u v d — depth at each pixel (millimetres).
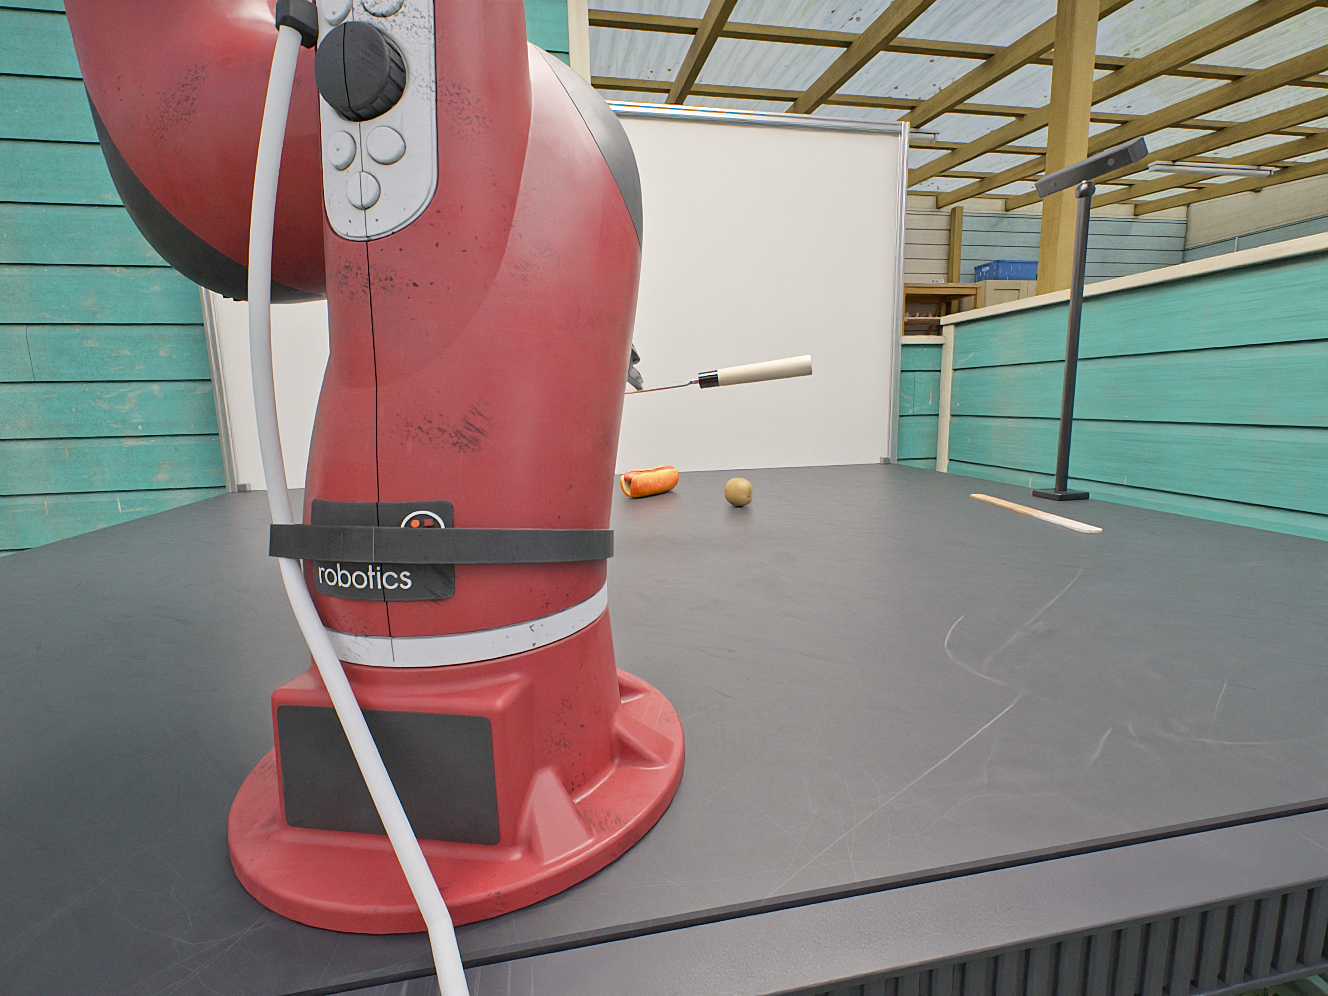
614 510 1015
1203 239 5543
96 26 311
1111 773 293
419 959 202
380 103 219
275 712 239
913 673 401
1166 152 3928
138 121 311
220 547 805
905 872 235
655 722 327
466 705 228
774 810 271
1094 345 1199
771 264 1494
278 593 601
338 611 239
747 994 191
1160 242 5649
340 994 194
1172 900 223
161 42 310
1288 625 469
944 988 206
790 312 1521
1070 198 1669
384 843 239
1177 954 226
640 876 235
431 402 229
